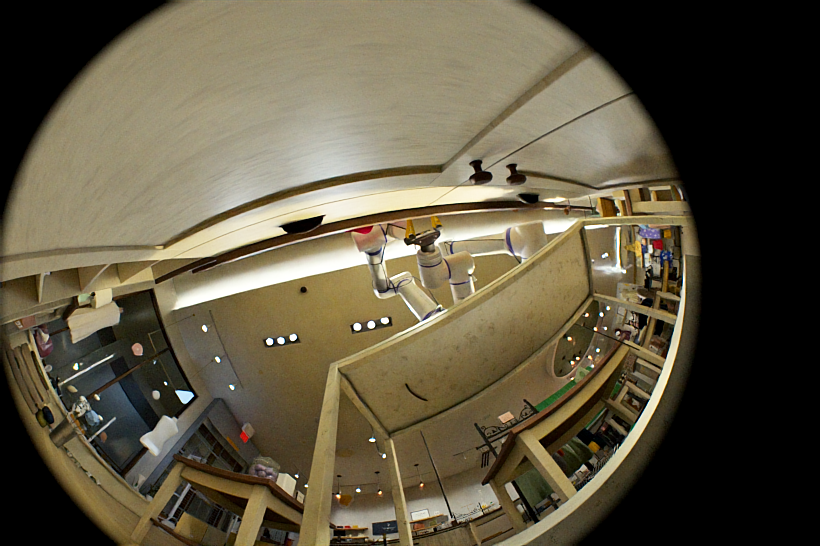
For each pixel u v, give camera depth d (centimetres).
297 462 372.0
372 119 11.2
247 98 6.4
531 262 46.0
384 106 9.6
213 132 8.1
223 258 50.3
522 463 61.3
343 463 368.1
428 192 33.2
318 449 25.3
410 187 29.1
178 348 276.4
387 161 19.7
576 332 283.3
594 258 249.9
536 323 52.2
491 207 46.6
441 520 177.2
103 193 6.1
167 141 6.5
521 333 52.8
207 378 308.1
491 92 6.3
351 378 55.4
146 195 10.5
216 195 17.4
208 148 9.5
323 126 11.4
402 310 277.2
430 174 23.5
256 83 5.4
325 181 23.0
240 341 290.0
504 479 51.4
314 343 287.7
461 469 392.7
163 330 255.0
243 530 26.0
